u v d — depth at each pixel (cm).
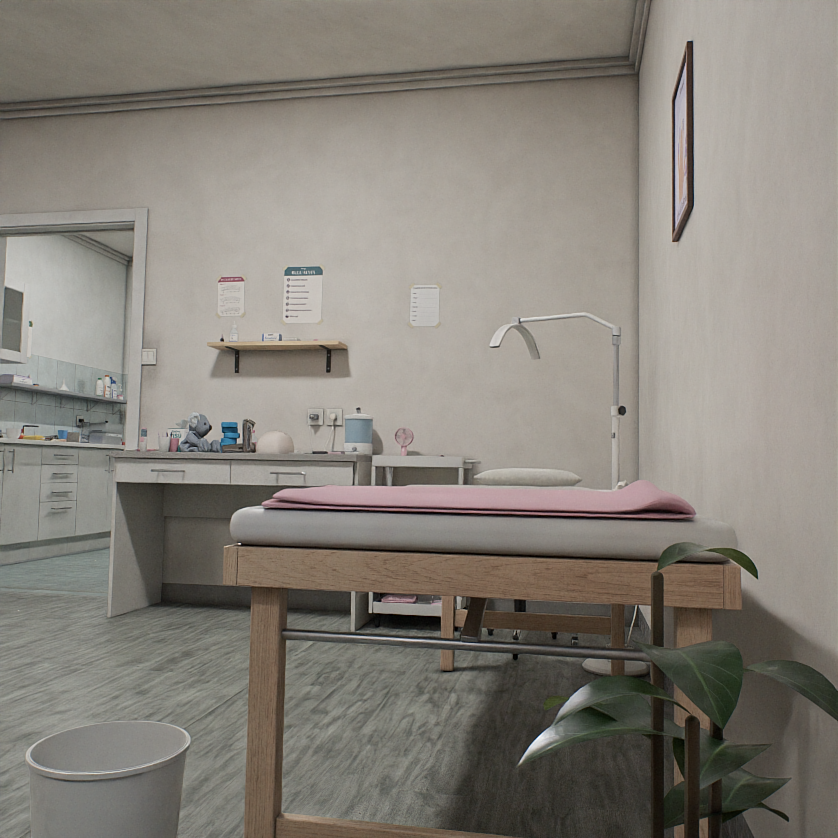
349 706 240.1
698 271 200.6
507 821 163.3
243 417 416.1
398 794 175.8
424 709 238.5
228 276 423.1
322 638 114.0
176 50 389.3
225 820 161.3
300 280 415.3
